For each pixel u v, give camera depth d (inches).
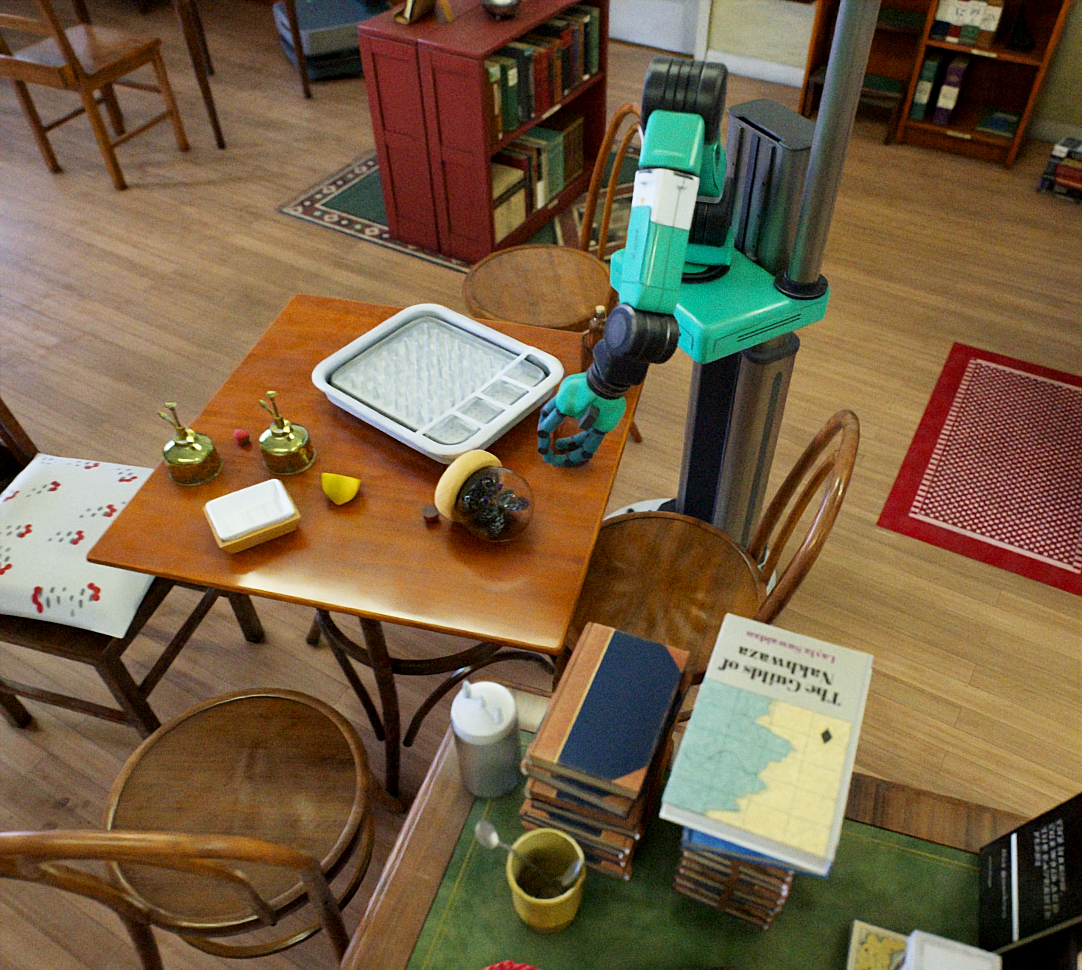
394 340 68.85
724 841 34.72
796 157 58.63
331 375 66.08
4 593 64.03
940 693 83.40
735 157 62.69
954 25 144.65
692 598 68.59
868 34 50.25
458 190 124.56
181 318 123.09
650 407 110.74
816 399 111.86
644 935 40.35
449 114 117.20
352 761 59.35
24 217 141.22
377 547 57.34
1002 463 103.80
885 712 82.03
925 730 80.81
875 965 38.59
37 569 64.26
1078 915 34.88
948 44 145.63
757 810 34.19
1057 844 37.70
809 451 64.52
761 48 174.91
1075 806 37.60
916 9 156.71
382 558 56.73
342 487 58.73
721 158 54.92
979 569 93.46
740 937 40.31
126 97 171.53
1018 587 91.87
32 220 140.61
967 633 87.99
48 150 148.40
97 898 47.99
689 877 39.40
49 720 81.25
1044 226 140.20
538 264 100.05
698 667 64.17
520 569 56.15
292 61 183.52
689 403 80.54
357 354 67.36
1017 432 107.42
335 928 56.57
